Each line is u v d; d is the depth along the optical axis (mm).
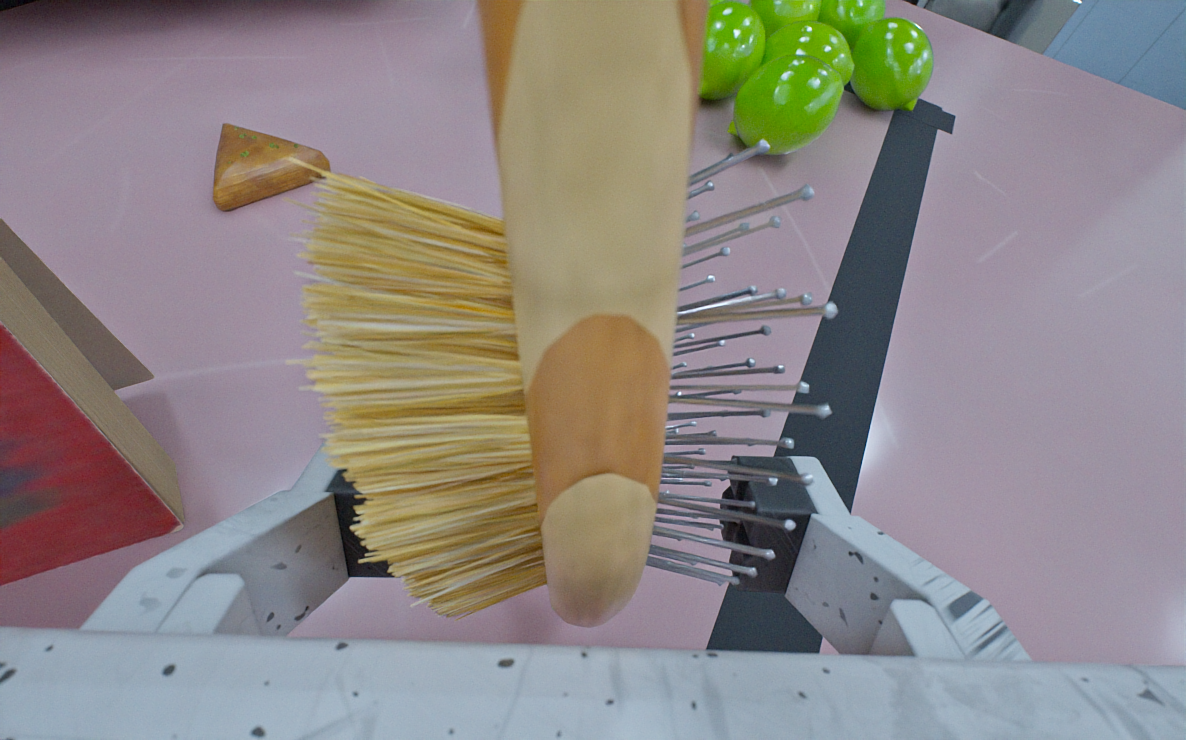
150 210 241
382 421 61
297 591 86
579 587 70
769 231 309
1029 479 241
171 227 237
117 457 140
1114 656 201
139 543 167
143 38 310
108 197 241
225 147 249
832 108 320
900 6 561
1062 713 54
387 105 314
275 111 294
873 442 237
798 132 322
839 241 315
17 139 251
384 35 356
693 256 286
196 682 51
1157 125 499
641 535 64
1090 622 207
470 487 68
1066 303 320
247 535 77
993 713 54
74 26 305
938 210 353
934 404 256
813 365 257
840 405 246
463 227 71
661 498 76
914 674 58
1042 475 243
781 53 359
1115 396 281
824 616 92
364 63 334
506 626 171
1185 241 386
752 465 100
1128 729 53
